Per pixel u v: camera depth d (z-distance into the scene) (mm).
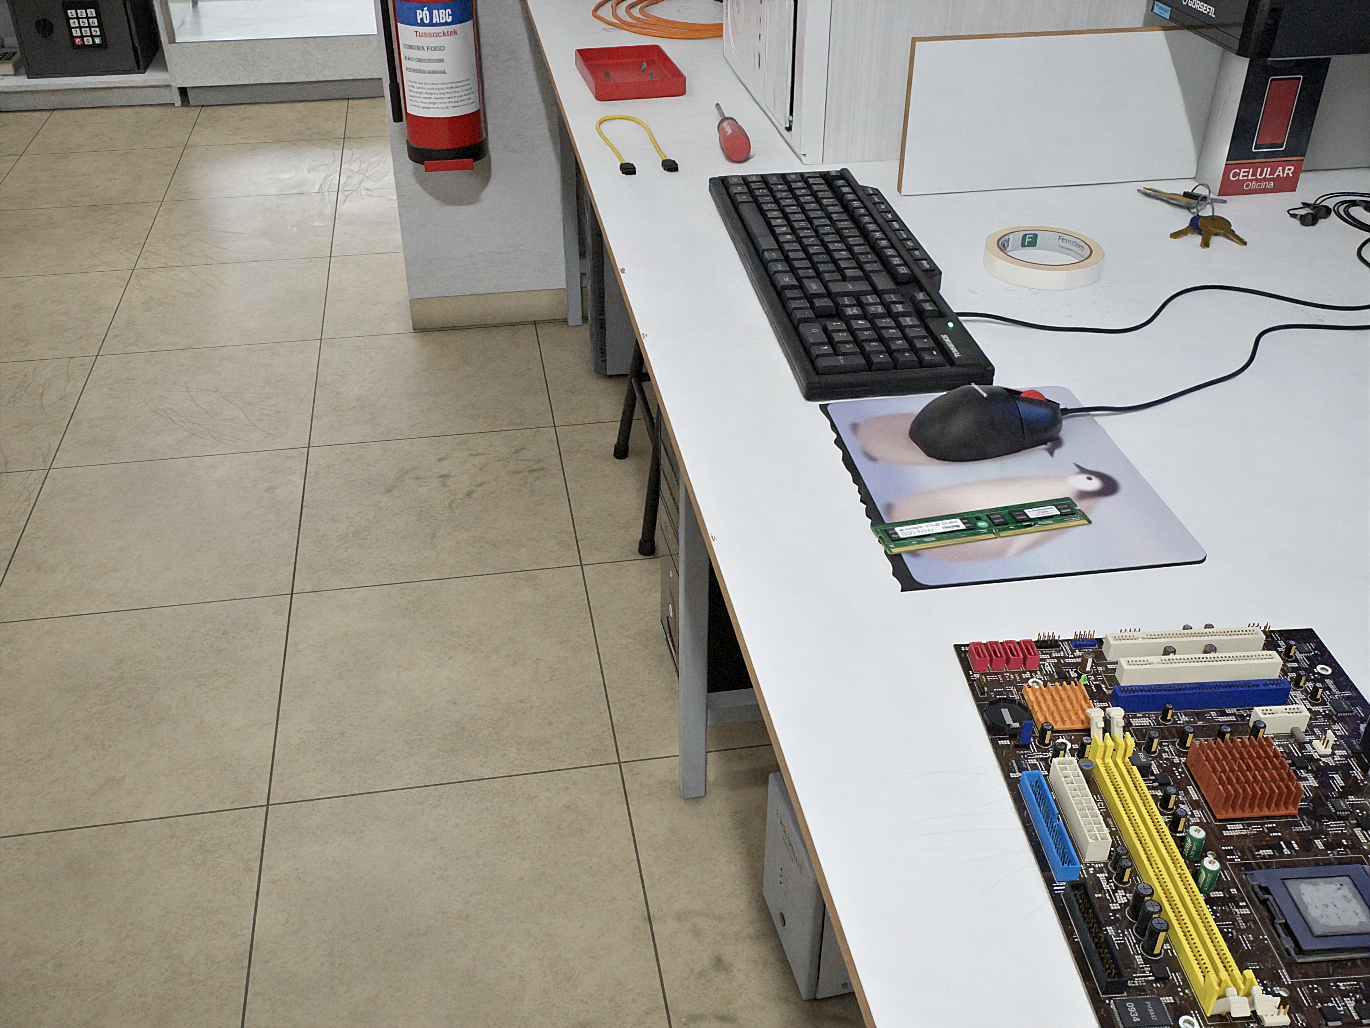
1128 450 893
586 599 2039
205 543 2164
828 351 968
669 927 1522
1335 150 1346
